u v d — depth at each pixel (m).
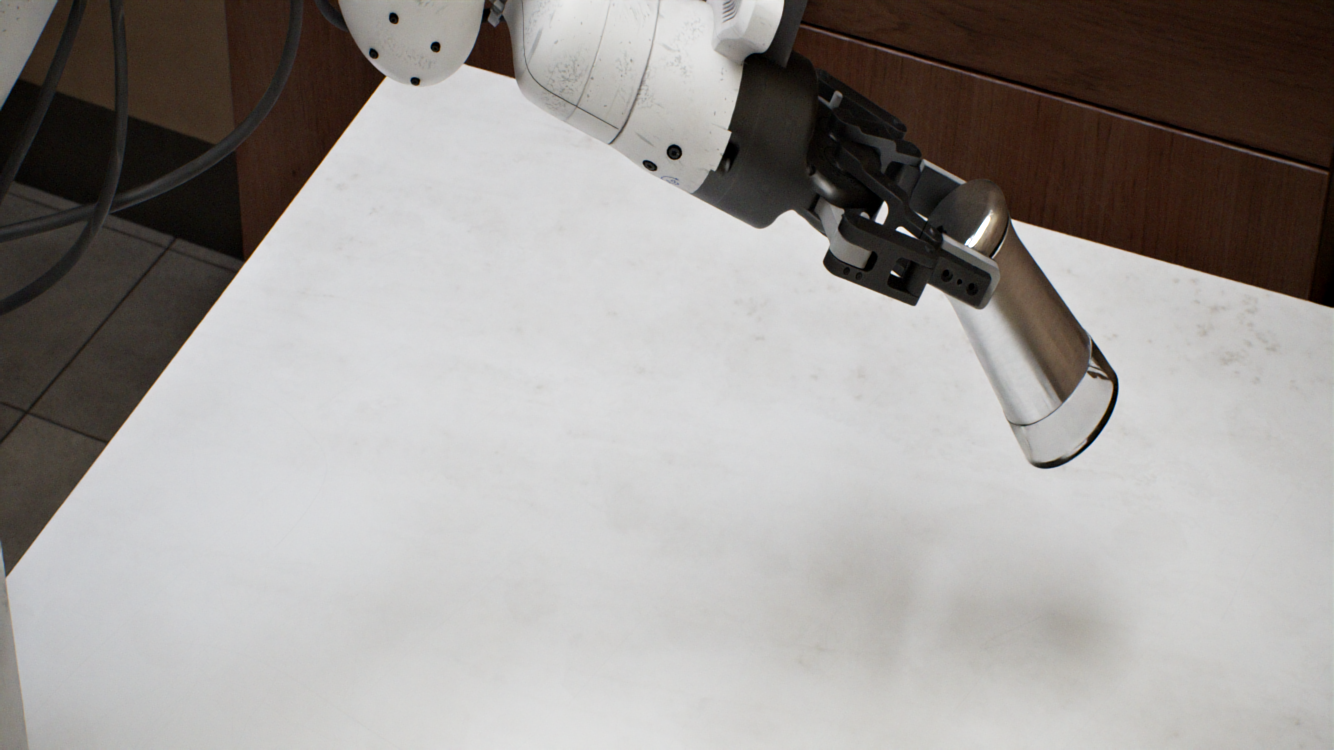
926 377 1.596
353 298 1.638
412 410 1.557
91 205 1.119
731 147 1.228
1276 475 1.536
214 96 2.898
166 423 1.541
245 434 1.536
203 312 2.919
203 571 1.446
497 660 1.400
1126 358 1.616
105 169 3.022
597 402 1.568
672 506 1.499
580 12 1.187
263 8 2.255
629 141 1.216
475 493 1.502
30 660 1.391
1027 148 1.987
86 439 2.749
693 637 1.418
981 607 1.443
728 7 1.206
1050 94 1.960
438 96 1.816
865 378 1.593
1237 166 1.918
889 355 1.611
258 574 1.446
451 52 1.168
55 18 2.949
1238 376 1.605
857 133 1.272
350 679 1.387
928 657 1.412
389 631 1.415
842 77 2.030
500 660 1.400
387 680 1.387
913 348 1.617
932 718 1.378
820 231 1.259
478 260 1.673
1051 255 1.695
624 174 1.751
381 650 1.404
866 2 1.990
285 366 1.585
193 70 2.894
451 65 1.176
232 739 1.352
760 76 1.217
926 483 1.521
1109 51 1.921
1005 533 1.490
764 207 1.234
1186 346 1.627
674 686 1.390
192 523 1.476
